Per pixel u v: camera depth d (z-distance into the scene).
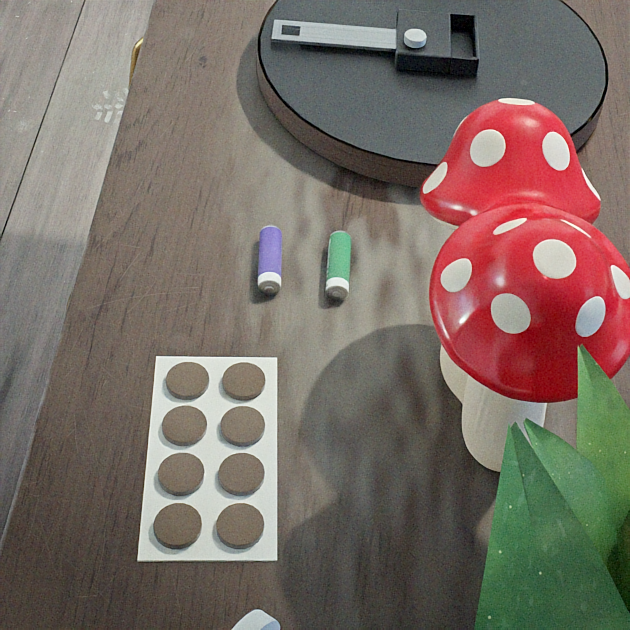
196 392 0.742
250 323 0.791
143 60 0.983
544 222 0.628
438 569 0.674
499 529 0.374
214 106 0.946
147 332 0.781
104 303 0.796
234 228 0.852
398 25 0.967
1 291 1.849
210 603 0.652
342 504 0.699
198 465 0.705
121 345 0.772
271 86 0.967
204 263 0.827
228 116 0.939
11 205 1.981
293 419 0.739
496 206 0.675
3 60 2.251
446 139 0.894
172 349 0.772
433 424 0.742
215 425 0.731
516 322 0.612
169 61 0.984
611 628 0.371
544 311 0.606
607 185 0.907
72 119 2.143
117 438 0.722
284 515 0.692
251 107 0.948
